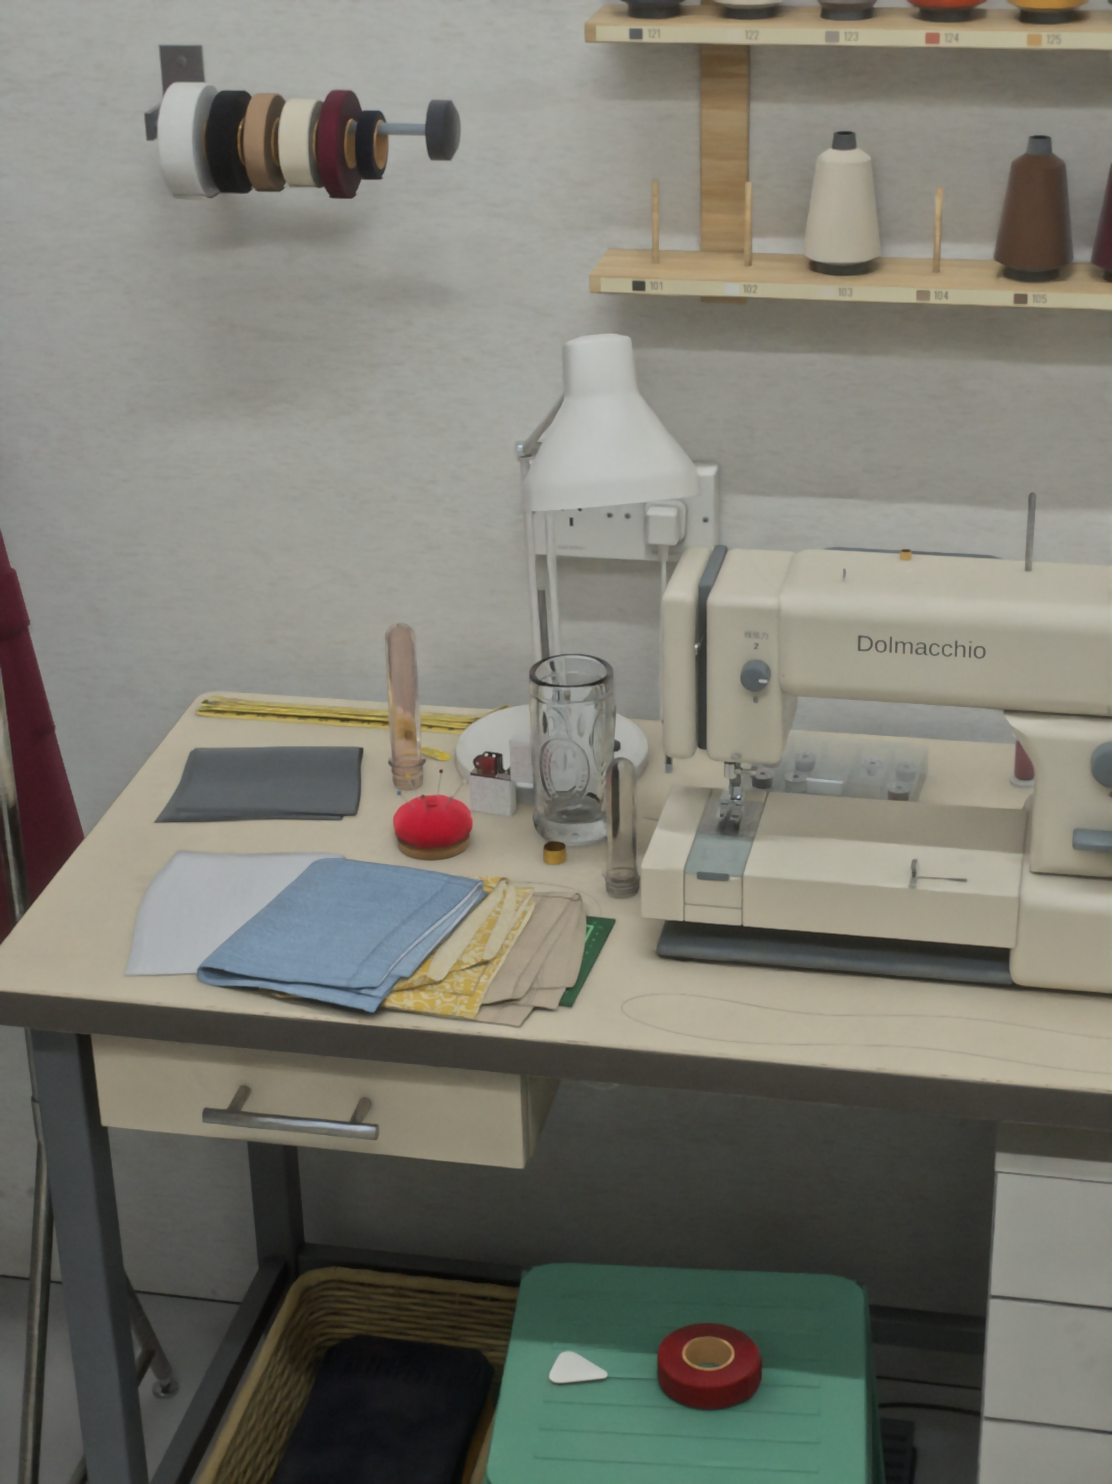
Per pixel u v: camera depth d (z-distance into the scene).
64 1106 2.081
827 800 2.065
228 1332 2.577
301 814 2.249
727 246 2.243
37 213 2.376
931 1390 2.716
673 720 1.960
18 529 2.520
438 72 2.243
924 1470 2.608
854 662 1.906
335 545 2.456
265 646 2.518
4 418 2.472
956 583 1.909
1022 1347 2.026
